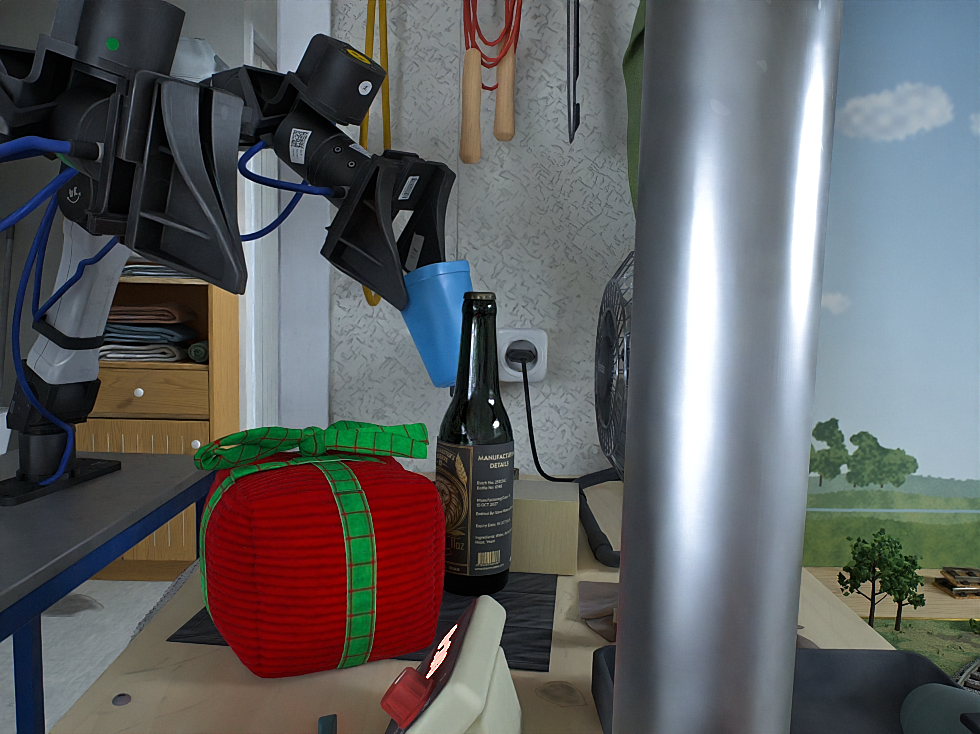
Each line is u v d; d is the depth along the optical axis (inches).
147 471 44.24
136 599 113.62
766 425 4.95
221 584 19.54
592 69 39.92
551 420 41.91
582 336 41.44
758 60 4.70
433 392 41.60
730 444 4.96
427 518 20.43
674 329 5.03
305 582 18.79
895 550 33.11
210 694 19.26
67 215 35.73
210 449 19.51
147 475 43.40
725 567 5.05
